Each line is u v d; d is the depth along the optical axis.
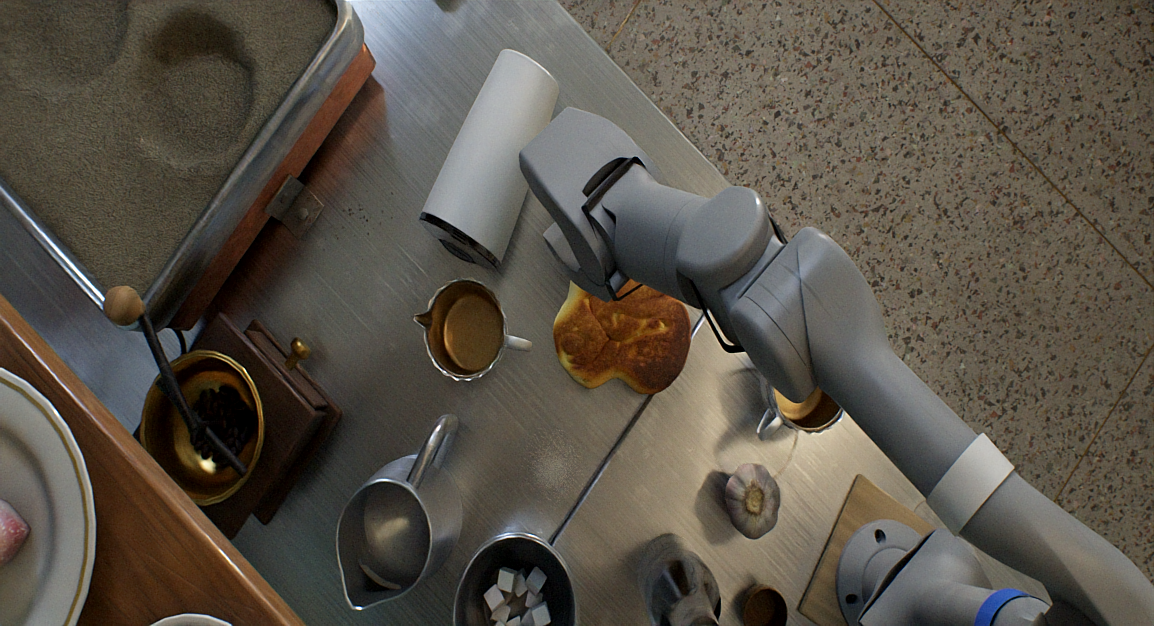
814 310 0.536
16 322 0.498
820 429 0.875
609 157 0.742
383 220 0.958
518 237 0.960
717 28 1.894
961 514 0.478
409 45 0.969
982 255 1.878
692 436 0.952
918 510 0.951
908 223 1.879
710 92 1.887
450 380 0.951
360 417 0.947
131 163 0.817
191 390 0.829
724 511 0.948
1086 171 1.891
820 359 0.534
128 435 0.503
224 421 0.831
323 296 0.953
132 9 0.823
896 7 1.903
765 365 0.553
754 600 0.937
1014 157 1.890
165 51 0.842
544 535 0.944
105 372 0.945
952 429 0.492
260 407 0.792
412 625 0.937
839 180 1.882
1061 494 1.855
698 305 0.660
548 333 0.955
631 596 0.942
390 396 0.949
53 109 0.814
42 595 0.471
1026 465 1.857
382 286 0.955
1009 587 0.949
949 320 1.870
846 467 0.953
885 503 0.942
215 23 0.830
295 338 0.907
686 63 1.889
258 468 0.839
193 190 0.817
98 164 0.816
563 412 0.951
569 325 0.904
